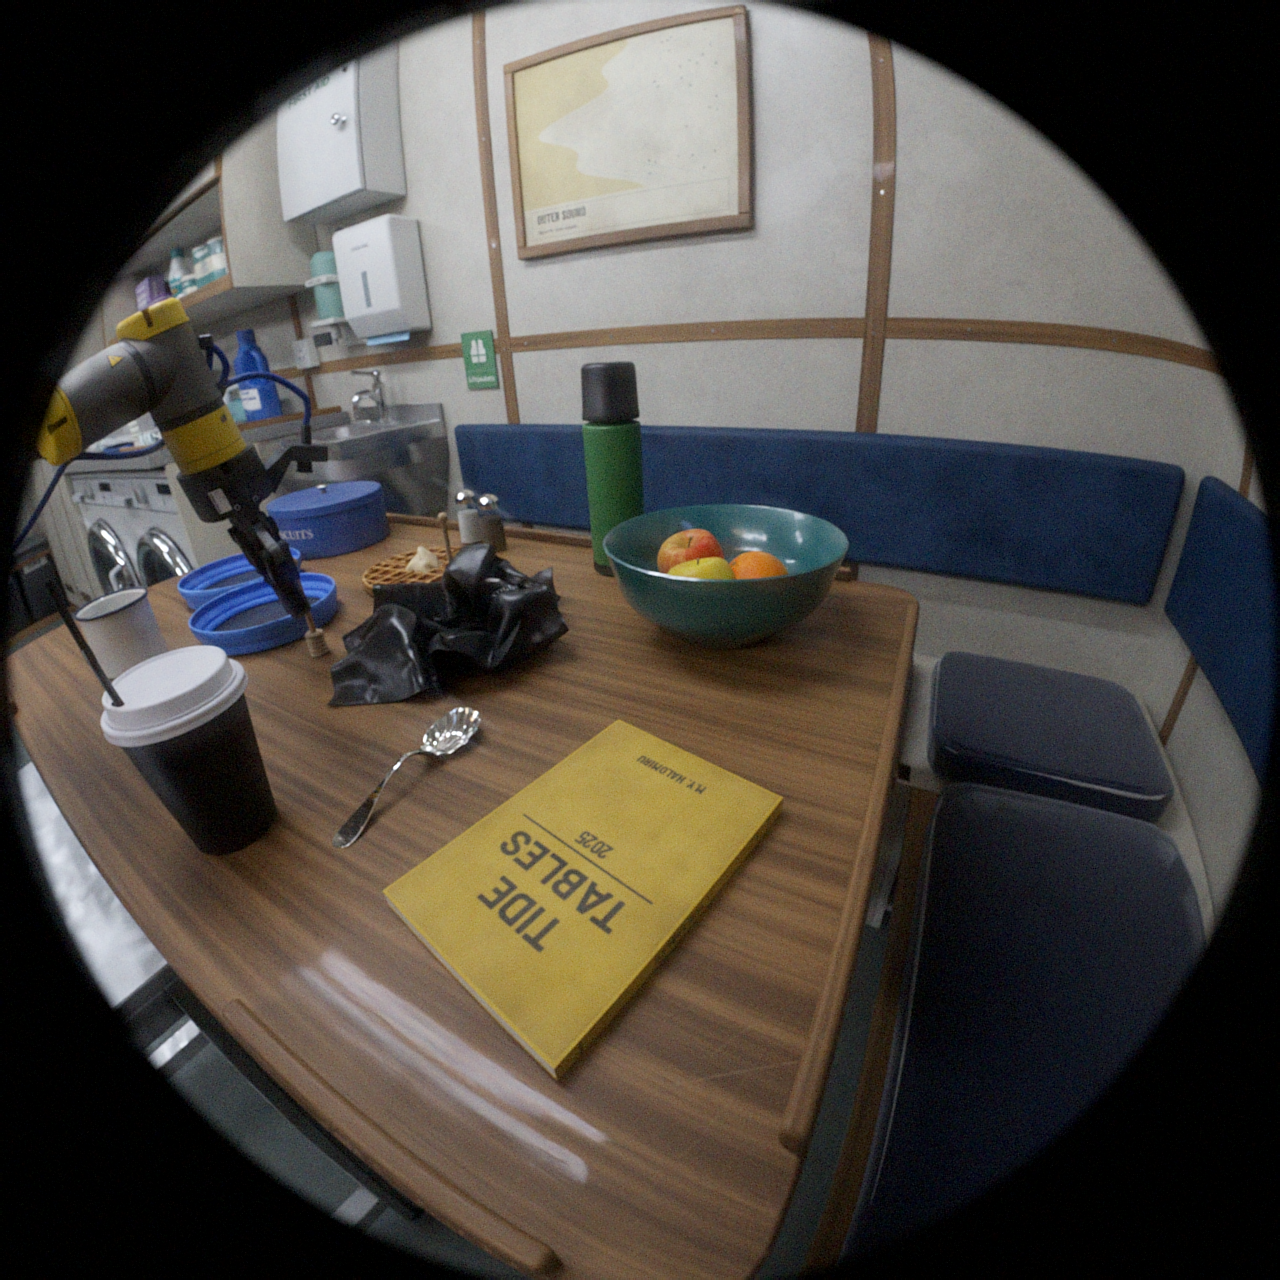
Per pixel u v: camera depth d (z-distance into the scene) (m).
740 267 1.058
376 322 1.413
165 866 0.336
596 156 1.067
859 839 0.329
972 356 0.942
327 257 1.407
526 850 0.335
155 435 1.321
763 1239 0.172
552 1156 0.203
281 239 1.408
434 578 0.743
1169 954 0.490
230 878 0.330
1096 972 0.495
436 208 1.295
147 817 0.376
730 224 1.011
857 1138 0.452
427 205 1.302
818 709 0.472
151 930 0.290
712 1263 0.165
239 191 1.250
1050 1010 0.471
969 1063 0.442
